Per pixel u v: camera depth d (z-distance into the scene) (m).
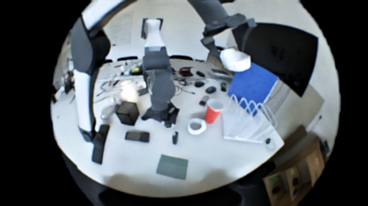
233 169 0.254
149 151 0.261
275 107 0.948
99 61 0.096
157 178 0.194
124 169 0.174
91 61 0.059
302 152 0.342
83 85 0.072
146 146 0.273
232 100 0.643
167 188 0.175
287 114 0.740
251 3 0.811
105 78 0.567
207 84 0.778
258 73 0.431
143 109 0.412
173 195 0.159
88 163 0.093
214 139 0.358
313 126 0.315
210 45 0.142
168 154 0.272
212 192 0.202
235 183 0.667
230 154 0.307
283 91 0.818
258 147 0.339
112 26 1.028
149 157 0.244
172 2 1.176
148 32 0.203
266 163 0.610
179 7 1.326
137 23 1.337
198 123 0.415
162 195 0.151
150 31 0.206
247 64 0.171
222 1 0.100
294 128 0.598
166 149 0.286
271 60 0.699
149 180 0.180
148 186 0.162
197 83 0.686
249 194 0.513
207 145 0.330
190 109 0.482
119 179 0.136
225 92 0.724
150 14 1.280
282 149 0.673
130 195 0.126
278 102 0.901
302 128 0.468
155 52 0.200
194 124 0.406
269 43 0.645
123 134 0.276
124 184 0.131
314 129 0.289
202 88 0.699
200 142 0.337
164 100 0.193
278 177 0.536
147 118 0.269
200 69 1.059
